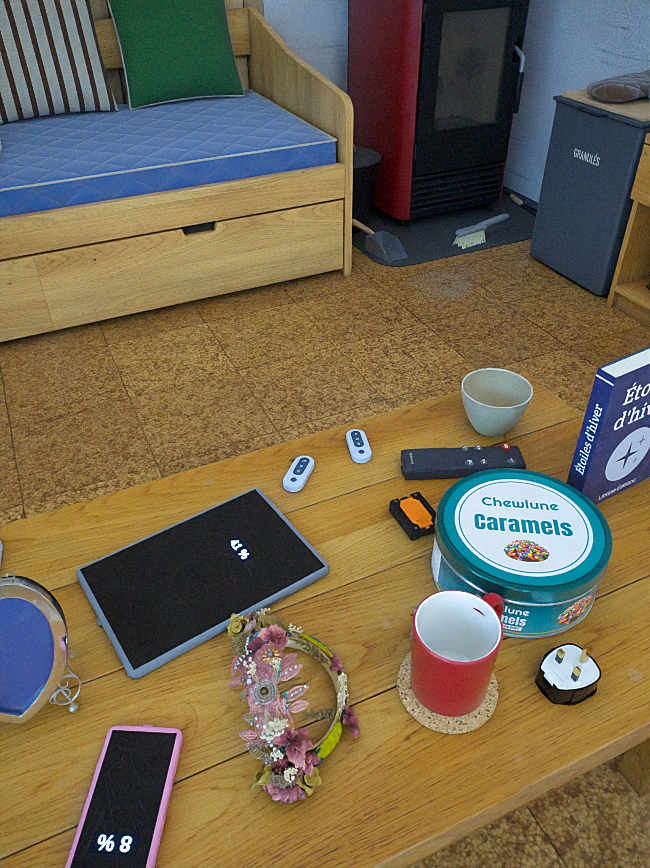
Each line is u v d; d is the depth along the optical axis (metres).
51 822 0.603
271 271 2.259
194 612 0.761
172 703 0.689
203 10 2.368
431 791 0.618
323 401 1.807
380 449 0.993
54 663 0.648
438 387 1.848
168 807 0.611
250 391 1.849
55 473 1.602
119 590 0.787
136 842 0.578
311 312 2.186
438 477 0.937
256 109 2.409
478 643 0.685
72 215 1.902
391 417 1.052
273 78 2.489
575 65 2.517
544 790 0.645
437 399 1.087
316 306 2.216
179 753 0.644
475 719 0.664
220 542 0.842
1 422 1.759
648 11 2.194
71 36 2.245
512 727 0.663
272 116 2.333
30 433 1.722
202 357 1.987
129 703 0.690
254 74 2.648
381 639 0.743
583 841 0.969
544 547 0.738
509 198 2.933
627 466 0.884
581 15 2.434
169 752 0.638
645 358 0.786
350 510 0.897
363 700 0.690
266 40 2.455
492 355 1.968
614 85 1.979
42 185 1.867
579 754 0.641
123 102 2.563
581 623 0.754
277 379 1.892
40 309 2.014
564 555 0.728
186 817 0.604
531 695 0.689
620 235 2.093
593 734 0.656
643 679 0.700
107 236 1.974
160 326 2.132
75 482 1.576
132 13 2.301
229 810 0.608
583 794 1.018
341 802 0.612
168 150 2.039
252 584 0.790
